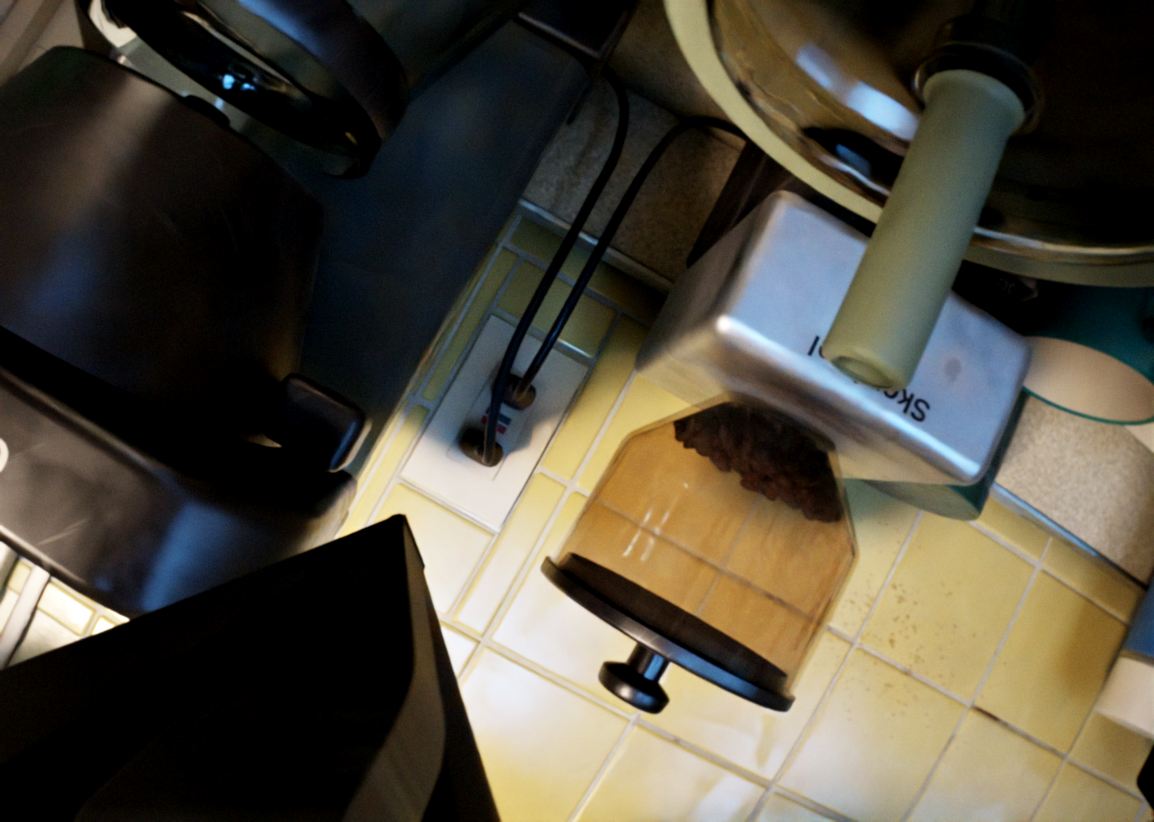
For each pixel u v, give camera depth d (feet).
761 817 1.514
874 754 1.520
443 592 1.550
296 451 0.619
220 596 0.284
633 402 1.571
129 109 0.569
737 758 1.524
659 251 1.528
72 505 0.501
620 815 1.517
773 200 0.820
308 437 0.615
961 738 1.518
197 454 0.581
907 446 0.794
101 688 0.209
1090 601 1.537
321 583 0.280
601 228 1.531
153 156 0.569
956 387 0.783
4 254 0.512
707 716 1.531
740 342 0.809
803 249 0.805
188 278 0.579
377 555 0.303
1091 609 1.532
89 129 0.556
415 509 1.560
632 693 0.944
